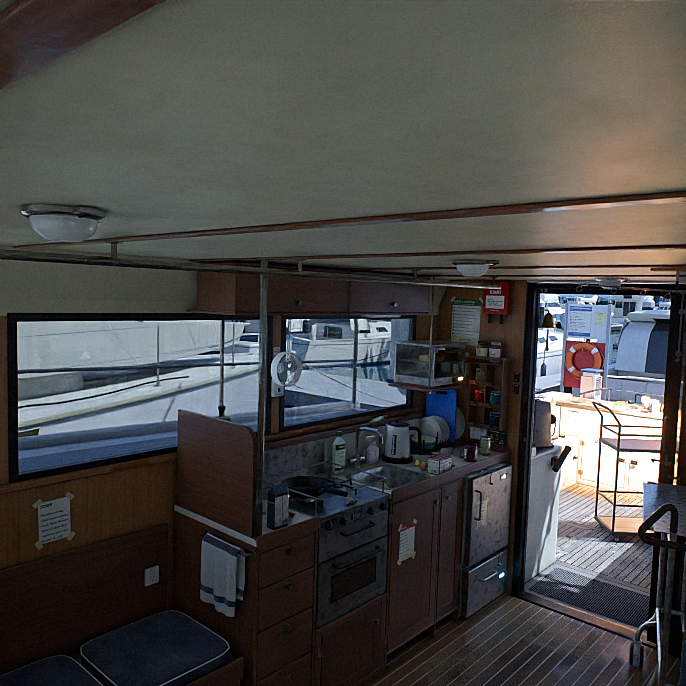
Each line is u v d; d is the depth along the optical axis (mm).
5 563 2246
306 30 324
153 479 2672
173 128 527
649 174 652
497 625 3544
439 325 4210
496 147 558
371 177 715
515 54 347
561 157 588
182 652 2336
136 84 417
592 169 636
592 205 817
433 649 3281
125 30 331
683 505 2931
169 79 406
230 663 2344
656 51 337
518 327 3824
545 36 323
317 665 2695
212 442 2551
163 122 509
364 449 3471
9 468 2228
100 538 2512
